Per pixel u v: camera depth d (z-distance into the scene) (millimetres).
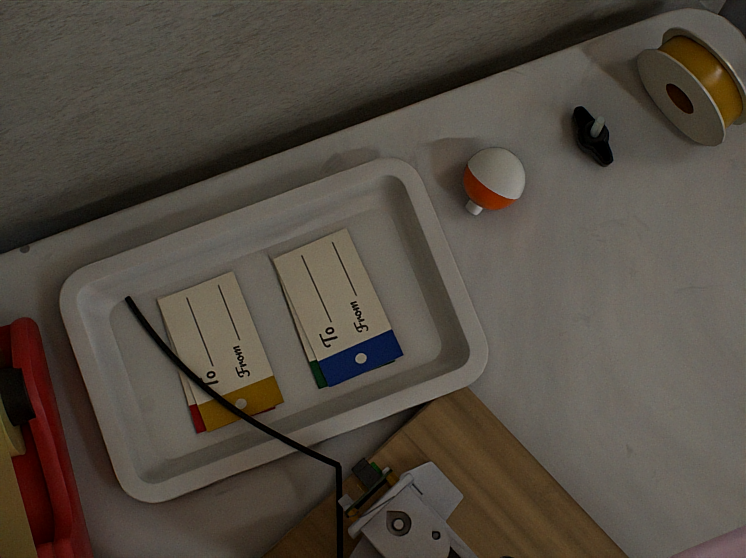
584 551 813
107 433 820
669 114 877
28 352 807
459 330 838
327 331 849
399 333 852
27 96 709
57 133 768
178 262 854
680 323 857
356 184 852
